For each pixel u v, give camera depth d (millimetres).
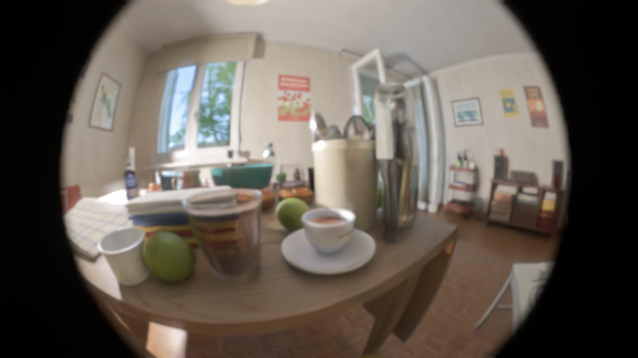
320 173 281
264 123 1725
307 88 1872
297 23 1360
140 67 848
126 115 872
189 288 106
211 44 1256
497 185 1313
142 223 139
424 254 169
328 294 128
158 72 1016
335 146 253
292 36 1621
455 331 304
